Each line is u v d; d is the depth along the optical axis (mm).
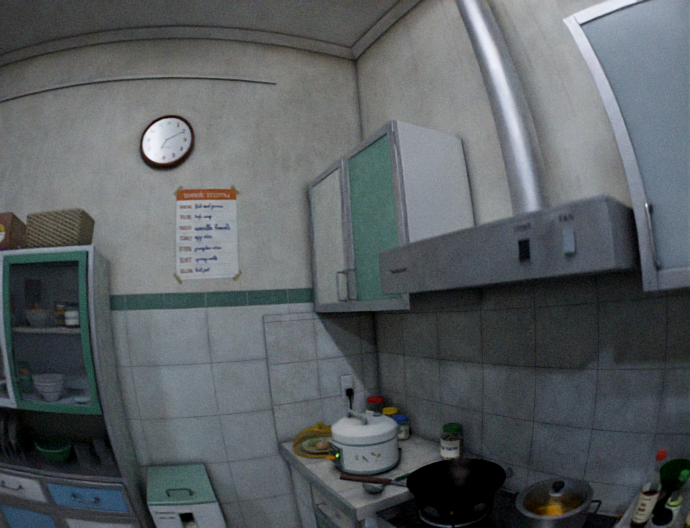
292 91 1843
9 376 673
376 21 1732
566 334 995
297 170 1825
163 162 1445
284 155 1794
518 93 905
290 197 1794
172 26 1402
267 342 1656
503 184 1215
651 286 493
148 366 1358
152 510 923
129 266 1360
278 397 1650
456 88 1364
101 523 764
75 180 1208
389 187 1235
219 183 1612
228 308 1587
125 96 1340
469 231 771
